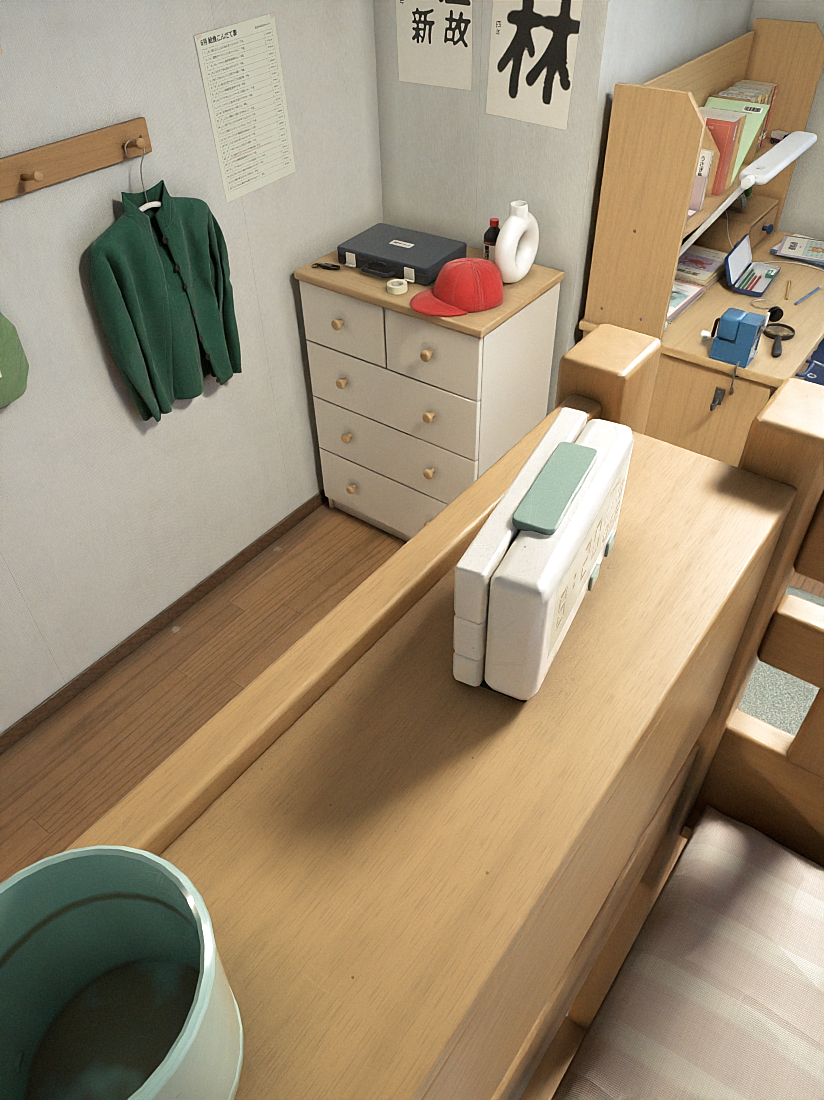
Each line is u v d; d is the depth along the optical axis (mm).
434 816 302
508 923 272
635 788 382
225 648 2408
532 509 320
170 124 1827
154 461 2186
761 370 2117
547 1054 1033
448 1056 261
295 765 320
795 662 541
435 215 2429
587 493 332
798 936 540
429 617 377
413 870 287
